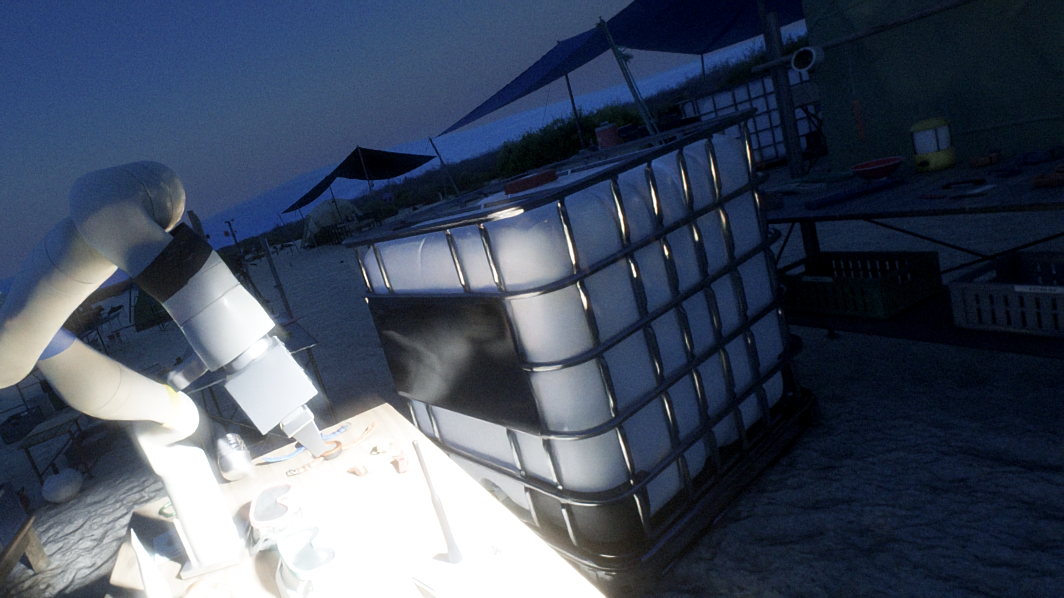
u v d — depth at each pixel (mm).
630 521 1502
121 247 454
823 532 1504
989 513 1395
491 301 1455
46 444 5485
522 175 2637
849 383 2108
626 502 1487
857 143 2320
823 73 2343
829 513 1558
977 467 1542
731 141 1773
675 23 8480
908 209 1589
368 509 1033
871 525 1475
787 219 1916
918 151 1900
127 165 472
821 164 6119
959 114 1988
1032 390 1756
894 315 1909
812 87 5400
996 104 1891
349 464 1243
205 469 1020
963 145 2008
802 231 2656
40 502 3870
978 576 1254
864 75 2211
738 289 1717
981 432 1659
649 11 5814
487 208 1816
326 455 1293
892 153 2218
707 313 1662
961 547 1334
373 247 1917
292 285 12354
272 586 907
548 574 735
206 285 468
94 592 2463
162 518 1294
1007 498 1419
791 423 1831
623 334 1427
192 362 509
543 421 1493
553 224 1385
